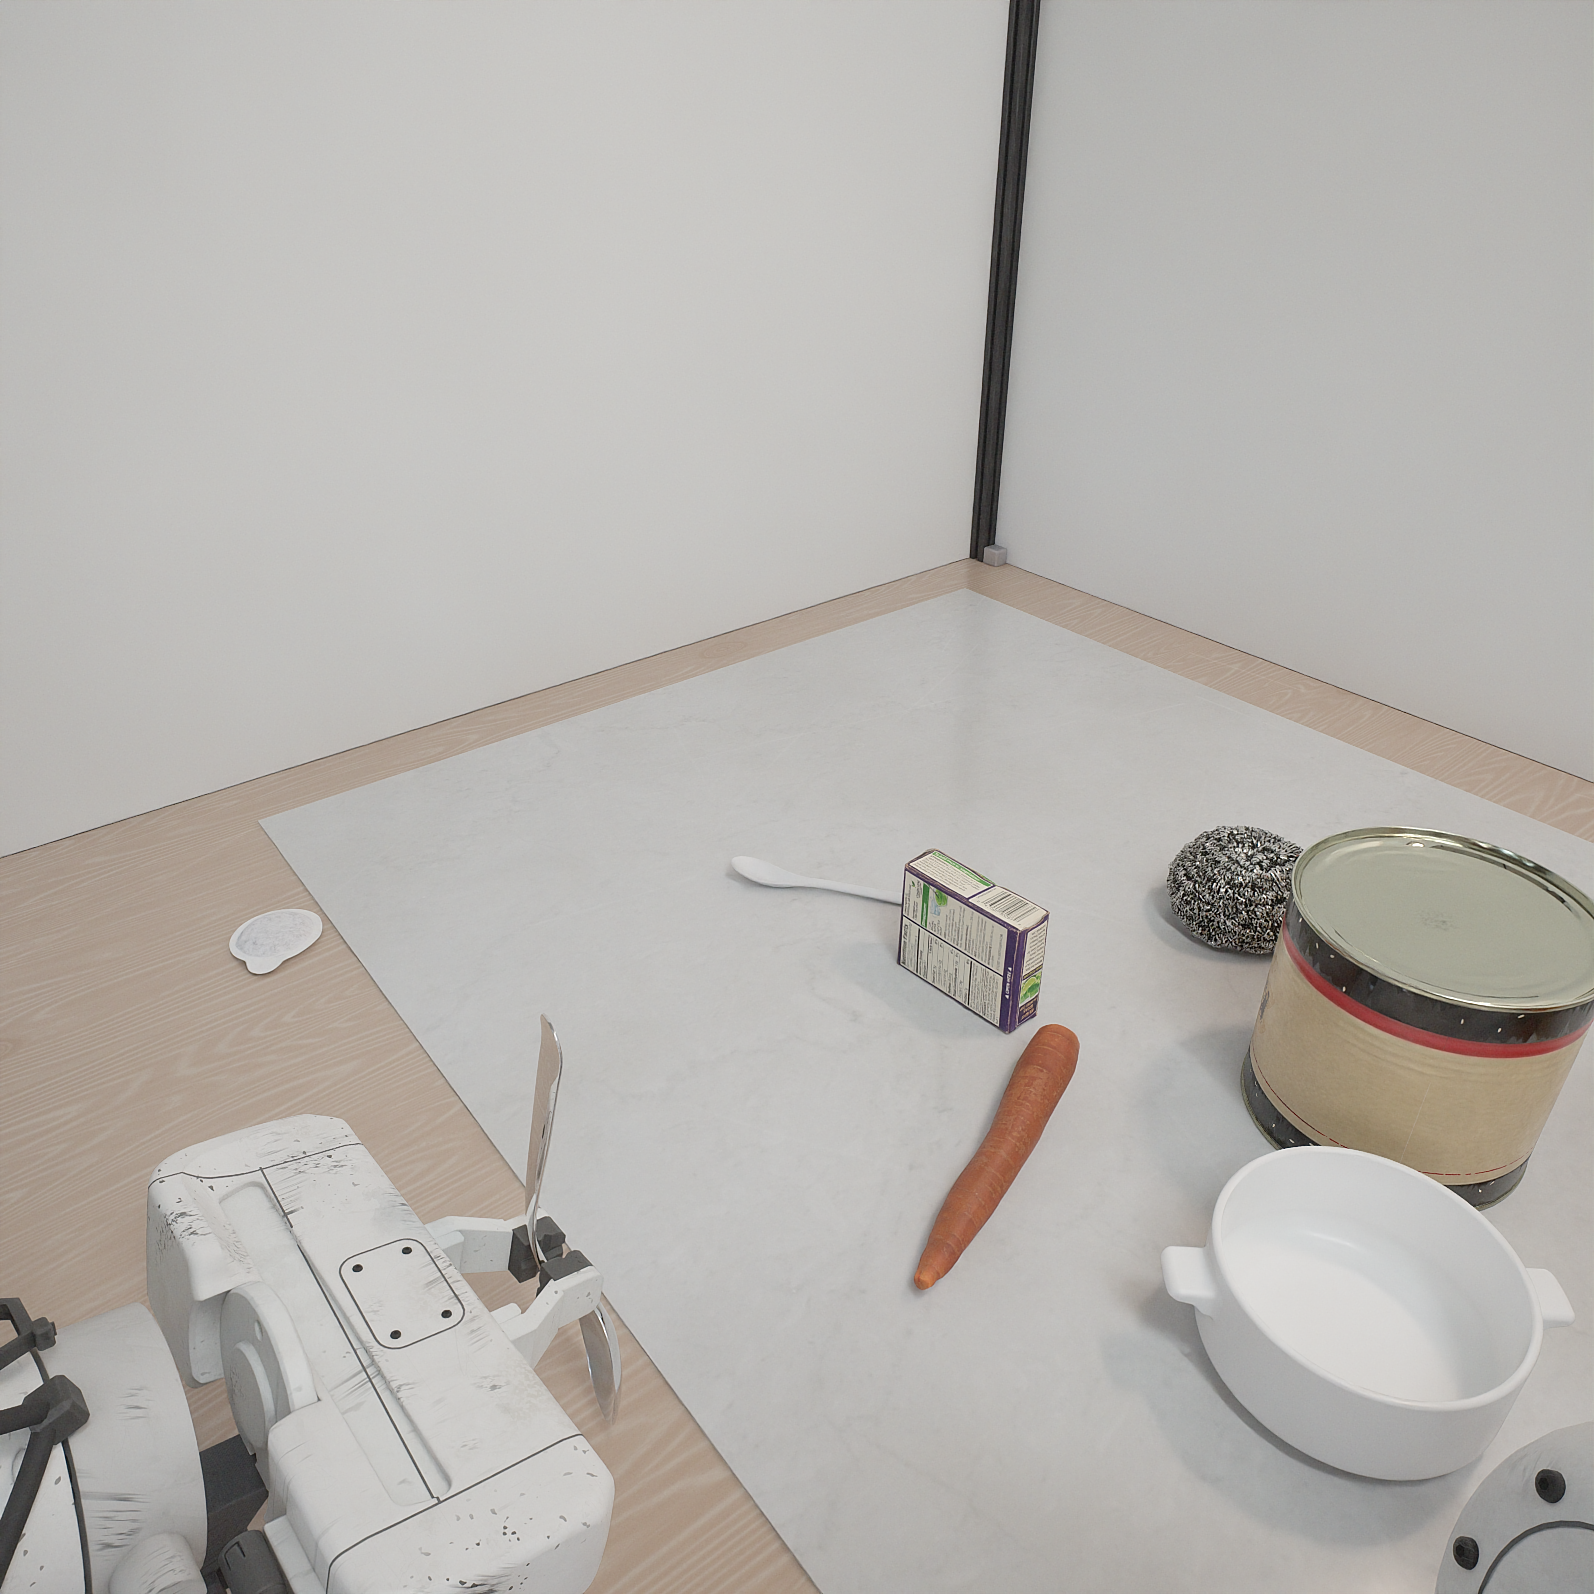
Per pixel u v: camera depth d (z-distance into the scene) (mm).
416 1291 380
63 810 822
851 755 922
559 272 884
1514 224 806
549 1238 428
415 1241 399
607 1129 596
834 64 954
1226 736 945
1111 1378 481
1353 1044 523
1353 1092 532
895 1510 437
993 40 1040
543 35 808
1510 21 769
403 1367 353
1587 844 811
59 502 745
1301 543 1007
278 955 713
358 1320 365
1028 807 855
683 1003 676
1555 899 548
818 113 963
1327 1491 442
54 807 818
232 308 760
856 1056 639
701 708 991
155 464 769
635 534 1021
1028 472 1220
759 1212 552
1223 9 911
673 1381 481
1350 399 933
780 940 725
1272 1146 584
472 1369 356
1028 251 1129
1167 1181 566
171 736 847
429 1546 304
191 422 772
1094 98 1021
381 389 838
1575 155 766
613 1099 613
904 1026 659
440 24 767
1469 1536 181
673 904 757
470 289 848
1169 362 1049
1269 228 939
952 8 1001
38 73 654
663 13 852
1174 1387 477
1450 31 798
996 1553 424
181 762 859
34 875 792
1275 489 1009
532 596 983
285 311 780
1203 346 1018
